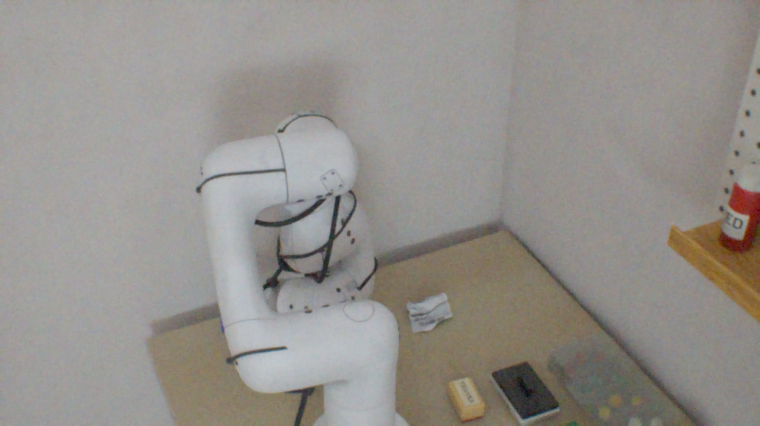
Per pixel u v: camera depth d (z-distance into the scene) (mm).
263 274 1434
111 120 1181
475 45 1378
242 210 957
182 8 1142
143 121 1201
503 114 1479
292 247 1118
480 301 1401
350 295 1173
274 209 1375
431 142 1442
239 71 1225
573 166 1348
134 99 1179
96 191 1226
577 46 1265
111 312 1343
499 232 1544
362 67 1309
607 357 1305
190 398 1237
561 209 1408
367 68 1314
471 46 1376
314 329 924
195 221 1323
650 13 1112
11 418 1366
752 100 947
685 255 946
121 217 1265
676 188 1149
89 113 1162
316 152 986
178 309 1396
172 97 1201
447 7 1319
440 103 1408
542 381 1240
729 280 894
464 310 1384
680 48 1079
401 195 1474
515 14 1380
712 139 1068
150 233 1300
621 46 1178
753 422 1126
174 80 1190
